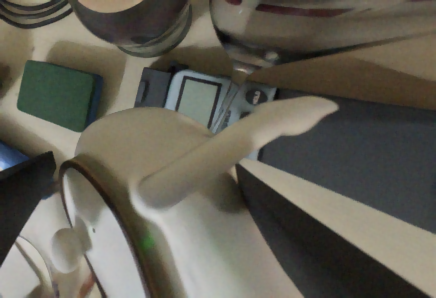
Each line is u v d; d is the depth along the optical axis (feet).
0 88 1.067
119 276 0.265
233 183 0.267
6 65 1.109
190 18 0.743
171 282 0.243
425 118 0.529
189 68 0.751
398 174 0.533
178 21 0.523
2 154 0.955
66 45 0.967
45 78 0.878
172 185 0.195
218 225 0.236
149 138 0.294
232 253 0.232
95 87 0.815
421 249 0.599
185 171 0.191
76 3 0.493
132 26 0.464
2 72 1.118
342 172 0.546
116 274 0.268
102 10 0.457
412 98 0.596
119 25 0.466
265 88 0.584
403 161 0.532
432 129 0.527
